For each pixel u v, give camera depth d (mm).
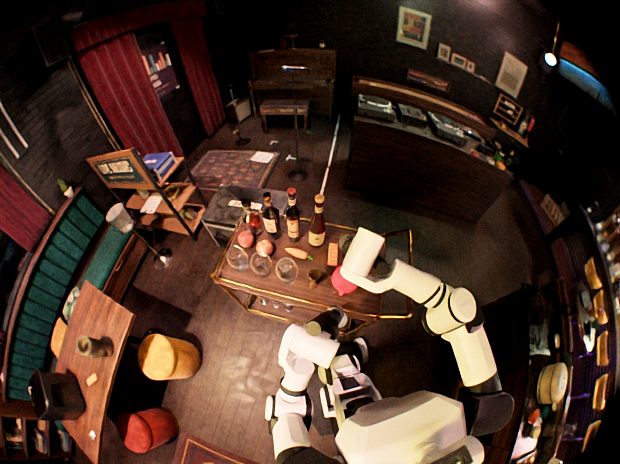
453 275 1619
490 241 1748
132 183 1384
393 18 1406
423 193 1903
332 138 2856
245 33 2234
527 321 541
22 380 526
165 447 1027
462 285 1553
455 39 1194
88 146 1297
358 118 1488
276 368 1409
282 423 395
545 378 295
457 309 300
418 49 1712
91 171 1445
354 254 430
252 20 1980
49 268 1082
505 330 714
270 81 2674
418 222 1964
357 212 2080
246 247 991
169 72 1857
